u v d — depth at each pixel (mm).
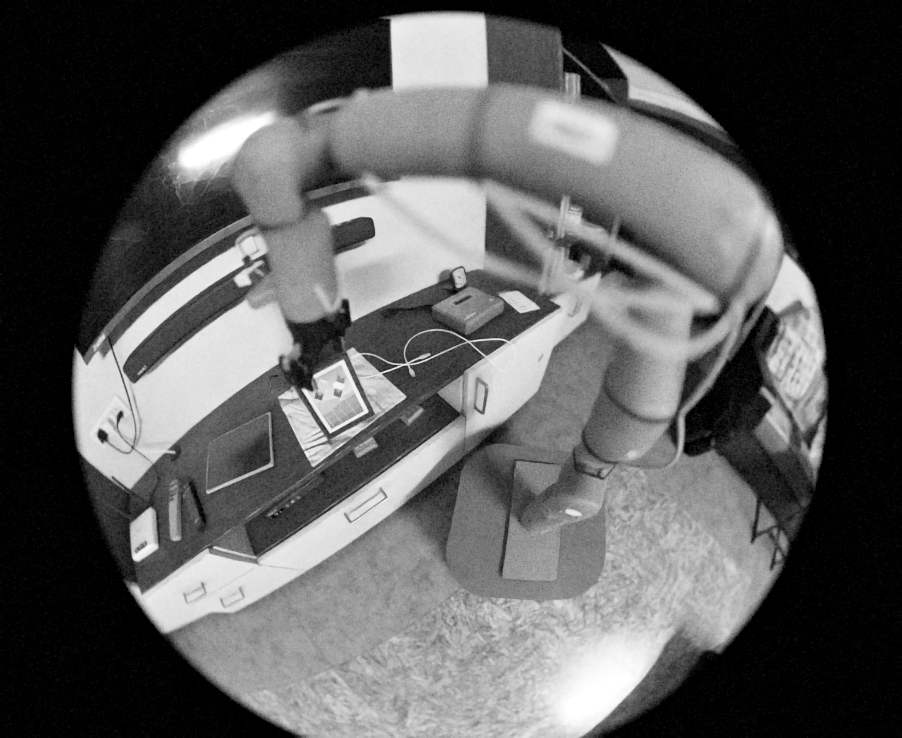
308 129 85
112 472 222
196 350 429
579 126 54
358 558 767
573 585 466
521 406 1220
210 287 347
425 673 467
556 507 376
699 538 637
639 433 192
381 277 754
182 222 200
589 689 324
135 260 145
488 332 711
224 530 328
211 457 431
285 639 478
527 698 357
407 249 748
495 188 98
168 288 287
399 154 91
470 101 61
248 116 143
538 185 92
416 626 601
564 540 554
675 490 835
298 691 305
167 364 365
